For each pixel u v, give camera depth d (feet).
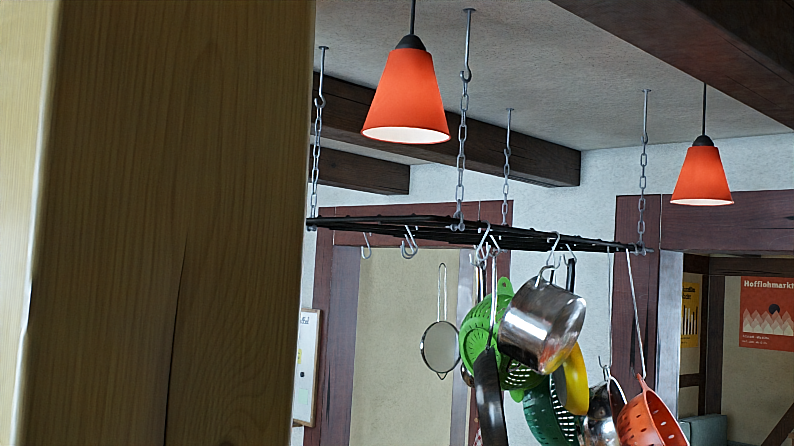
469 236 6.192
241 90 1.797
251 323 1.814
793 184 8.211
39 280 1.474
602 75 6.493
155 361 1.641
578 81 6.722
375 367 14.185
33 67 1.539
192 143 1.707
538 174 9.336
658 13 3.718
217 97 1.752
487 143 8.635
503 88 7.108
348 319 13.496
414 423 14.914
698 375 23.995
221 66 1.759
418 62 3.612
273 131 1.862
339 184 11.298
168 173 1.665
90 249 1.543
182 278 1.688
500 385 6.448
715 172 5.460
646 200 9.352
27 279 1.471
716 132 8.449
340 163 11.102
